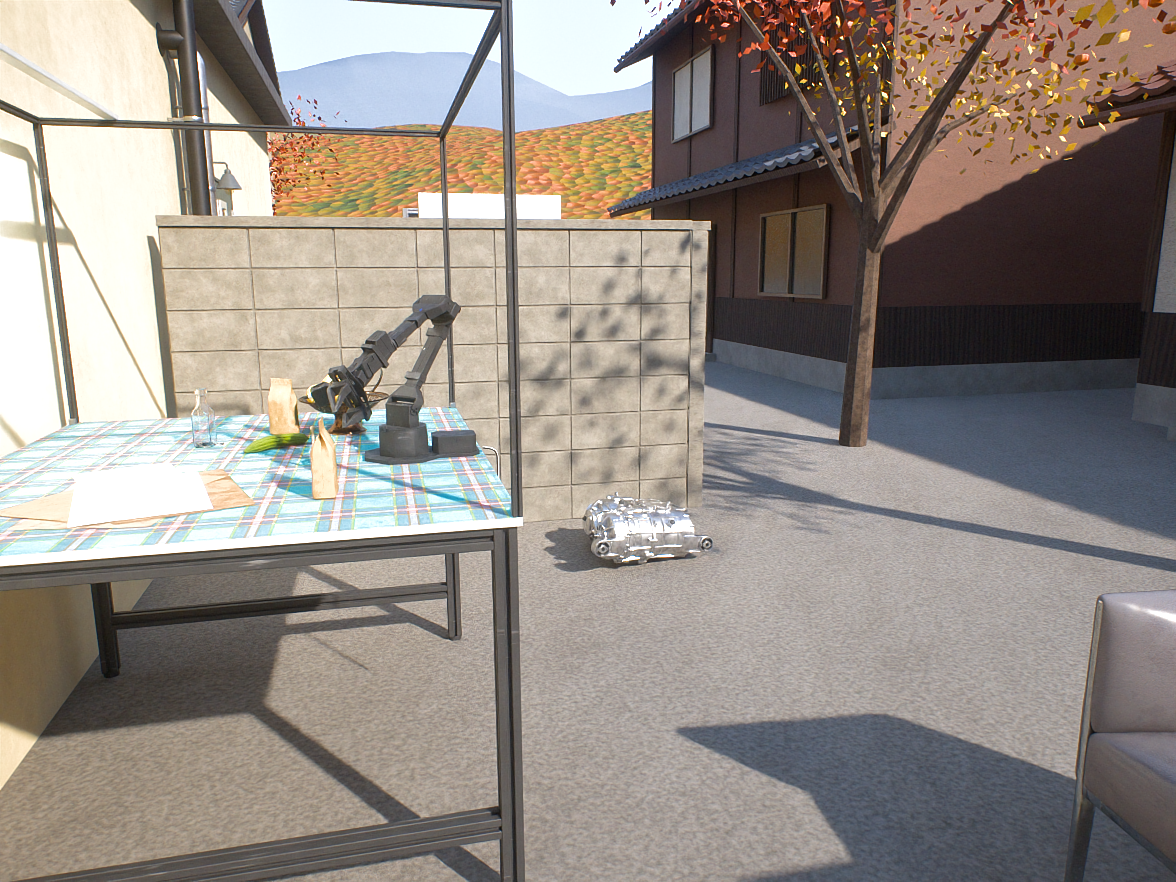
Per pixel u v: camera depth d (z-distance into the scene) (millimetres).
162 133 4446
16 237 2552
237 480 1969
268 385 4204
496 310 4410
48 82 2107
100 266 3321
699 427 4862
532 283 4424
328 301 4197
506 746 1755
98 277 3290
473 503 1759
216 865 1652
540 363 4515
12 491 1881
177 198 4712
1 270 2437
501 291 4393
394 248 4225
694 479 4917
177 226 3979
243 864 1665
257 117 8380
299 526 1605
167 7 4717
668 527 3929
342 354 4261
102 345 3295
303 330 4195
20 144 2618
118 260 3560
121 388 3507
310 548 1580
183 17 4464
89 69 3316
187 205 4959
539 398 4550
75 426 2692
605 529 3827
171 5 4820
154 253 4152
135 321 3763
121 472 2051
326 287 4182
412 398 2183
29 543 1513
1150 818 1566
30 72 2003
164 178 4437
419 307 2226
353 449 2311
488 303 4389
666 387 4714
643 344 4634
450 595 3128
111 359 3396
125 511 1698
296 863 1696
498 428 4533
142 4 4178
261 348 4163
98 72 3426
